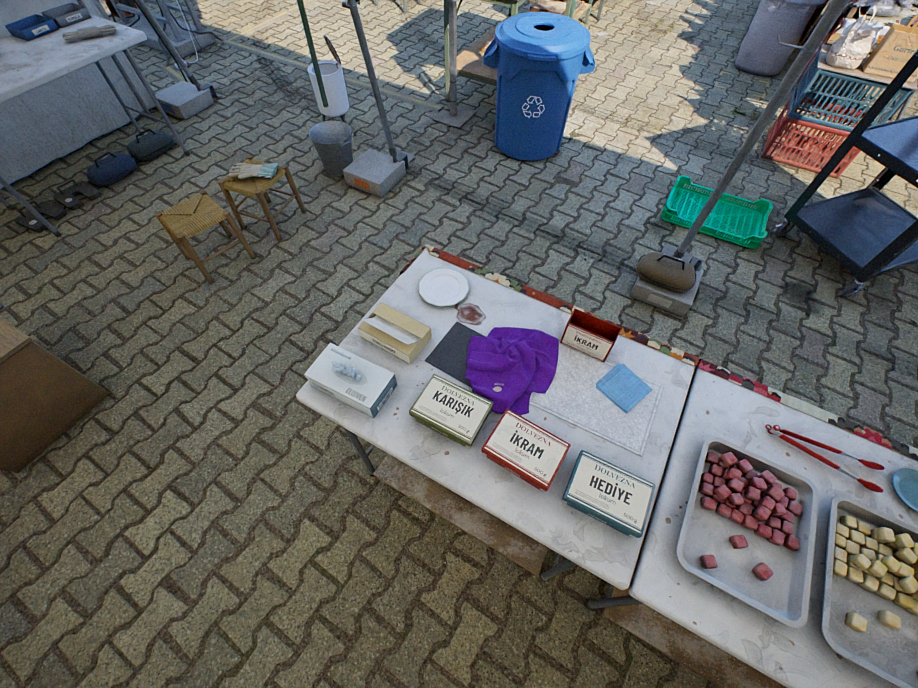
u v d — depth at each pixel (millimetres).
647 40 4213
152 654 1458
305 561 1621
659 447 1119
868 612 918
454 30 2883
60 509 1715
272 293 2353
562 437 1132
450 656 1465
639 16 4537
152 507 1727
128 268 2444
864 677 857
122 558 1620
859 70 2591
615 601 1272
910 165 1951
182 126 3261
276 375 2067
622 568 961
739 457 1087
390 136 2828
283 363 2105
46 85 2769
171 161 3015
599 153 3133
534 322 1342
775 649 881
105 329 2208
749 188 2922
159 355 2122
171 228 2178
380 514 1718
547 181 2941
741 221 2710
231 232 2444
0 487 1759
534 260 2517
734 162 1827
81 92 2935
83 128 3024
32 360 1645
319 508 1729
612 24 4409
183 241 2137
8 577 1580
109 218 2676
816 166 3061
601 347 1212
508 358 1218
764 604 924
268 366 2095
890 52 2463
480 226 2676
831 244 2336
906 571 923
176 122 3296
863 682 853
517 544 1585
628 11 4607
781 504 997
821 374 2109
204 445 1869
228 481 1784
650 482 1017
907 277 2477
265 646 1474
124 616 1517
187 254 2342
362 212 2736
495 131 3036
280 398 1999
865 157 3146
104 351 2134
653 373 1244
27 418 1716
